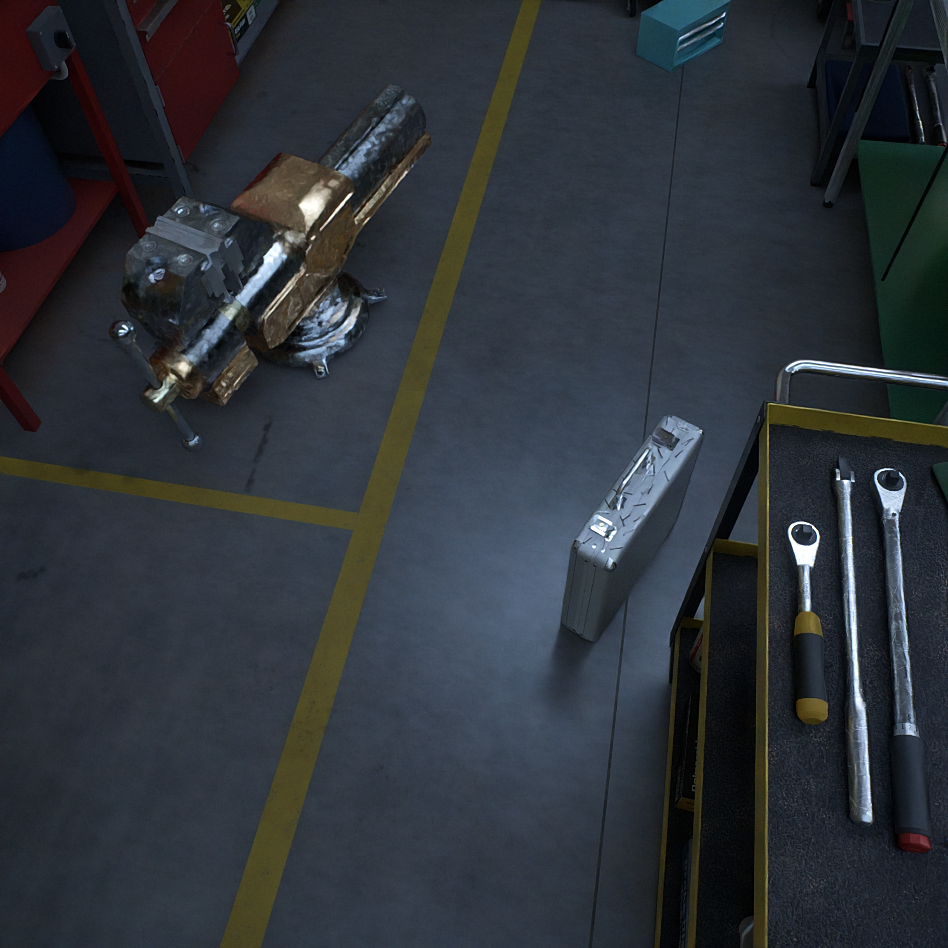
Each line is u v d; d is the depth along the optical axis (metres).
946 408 1.608
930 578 1.035
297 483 2.179
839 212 2.723
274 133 3.037
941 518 1.082
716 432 2.239
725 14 3.204
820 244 2.640
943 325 2.127
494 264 2.624
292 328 2.272
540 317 2.492
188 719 1.837
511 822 1.703
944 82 3.117
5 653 1.934
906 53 2.406
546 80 3.186
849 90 2.522
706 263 2.604
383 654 1.911
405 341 2.450
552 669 1.882
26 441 2.277
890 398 2.001
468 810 1.718
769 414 1.162
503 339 2.446
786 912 0.834
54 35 2.081
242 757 1.788
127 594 2.011
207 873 1.663
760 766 0.896
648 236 2.680
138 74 2.332
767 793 0.862
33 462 2.237
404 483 2.172
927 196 2.408
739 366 2.367
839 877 0.851
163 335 1.981
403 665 1.895
